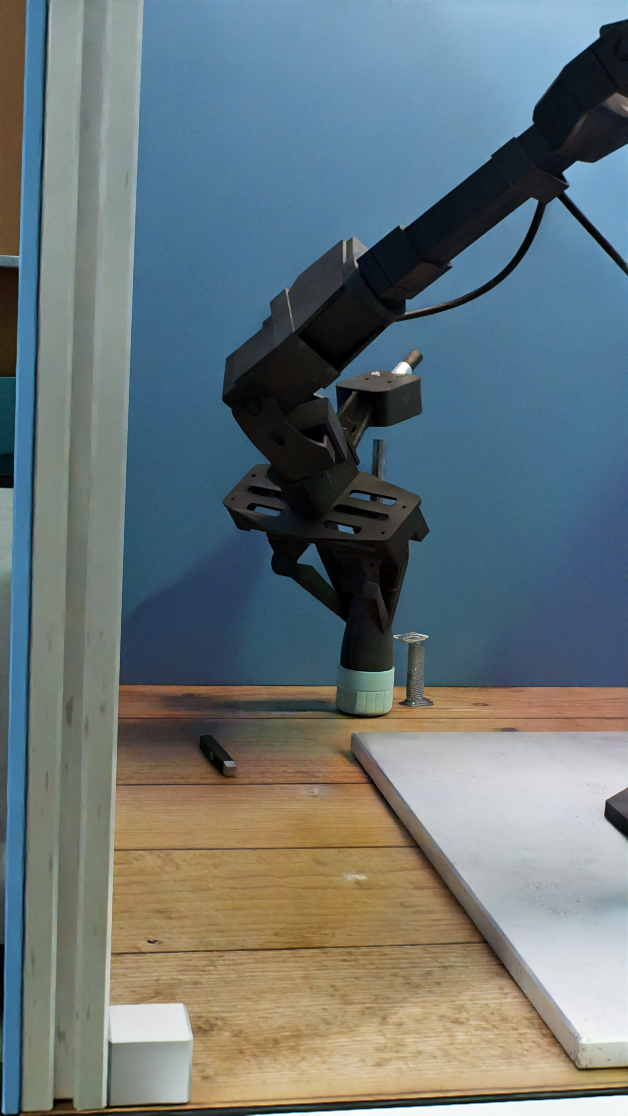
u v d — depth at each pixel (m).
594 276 1.133
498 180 0.834
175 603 1.114
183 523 1.106
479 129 1.098
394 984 0.642
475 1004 0.627
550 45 1.098
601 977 0.627
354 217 1.092
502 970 0.661
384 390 1.003
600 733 1.004
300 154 1.077
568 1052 0.583
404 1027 0.603
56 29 0.465
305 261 1.091
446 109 1.091
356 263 0.884
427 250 0.858
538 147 0.821
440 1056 0.581
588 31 1.101
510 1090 0.558
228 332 1.089
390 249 0.866
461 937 0.695
